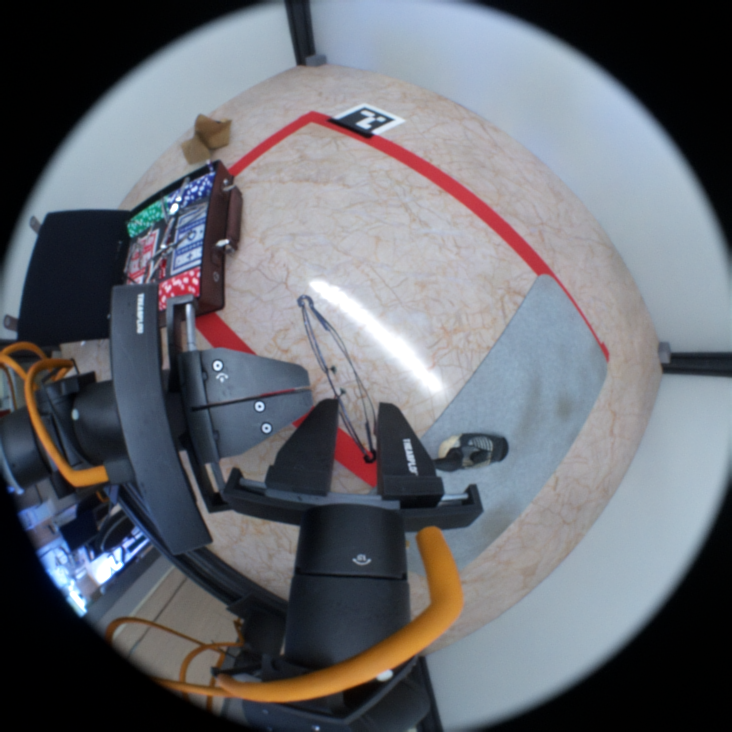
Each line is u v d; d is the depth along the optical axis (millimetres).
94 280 174
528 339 270
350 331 267
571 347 273
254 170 258
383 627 57
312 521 103
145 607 260
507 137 268
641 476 240
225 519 267
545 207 272
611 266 279
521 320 269
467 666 189
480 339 272
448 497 132
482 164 268
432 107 263
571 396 274
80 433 73
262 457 267
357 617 59
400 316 269
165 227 230
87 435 76
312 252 264
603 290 278
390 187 265
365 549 87
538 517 282
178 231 228
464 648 253
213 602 573
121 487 250
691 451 117
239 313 263
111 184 180
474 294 271
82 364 251
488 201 269
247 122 253
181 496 77
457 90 227
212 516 266
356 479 271
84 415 77
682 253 106
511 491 274
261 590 260
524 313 269
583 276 276
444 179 266
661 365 286
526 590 288
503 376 270
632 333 283
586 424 281
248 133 254
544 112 159
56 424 58
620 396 284
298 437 158
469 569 280
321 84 254
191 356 128
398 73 239
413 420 271
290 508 114
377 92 259
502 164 269
